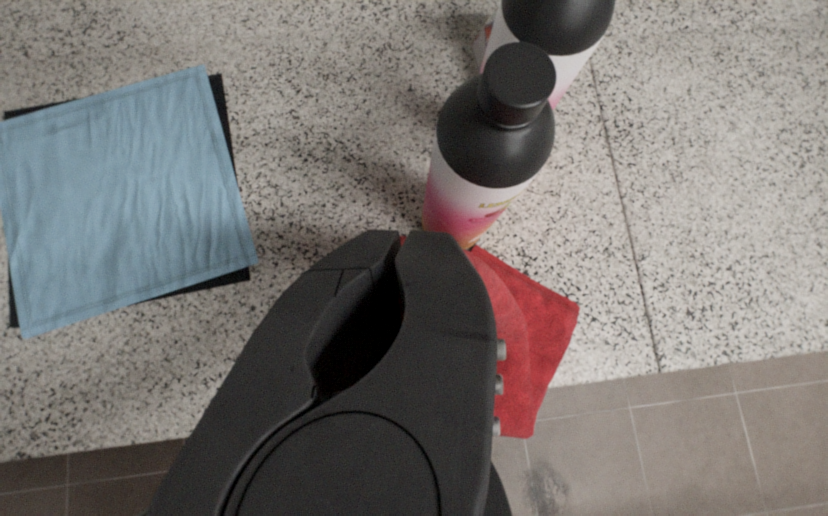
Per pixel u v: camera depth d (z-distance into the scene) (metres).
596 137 0.360
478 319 0.104
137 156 0.349
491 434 0.081
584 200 0.349
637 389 1.187
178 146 0.351
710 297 0.336
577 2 0.170
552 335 0.316
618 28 0.381
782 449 1.162
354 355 0.134
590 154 0.357
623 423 1.169
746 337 0.330
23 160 0.347
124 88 0.360
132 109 0.356
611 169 0.355
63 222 0.337
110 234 0.336
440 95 0.366
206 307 0.328
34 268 0.330
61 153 0.348
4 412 0.312
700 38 0.380
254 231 0.340
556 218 0.346
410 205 0.347
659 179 0.354
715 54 0.377
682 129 0.363
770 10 0.387
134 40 0.372
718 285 0.338
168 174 0.346
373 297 0.135
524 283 0.328
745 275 0.339
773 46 0.380
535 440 1.158
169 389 0.317
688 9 0.386
